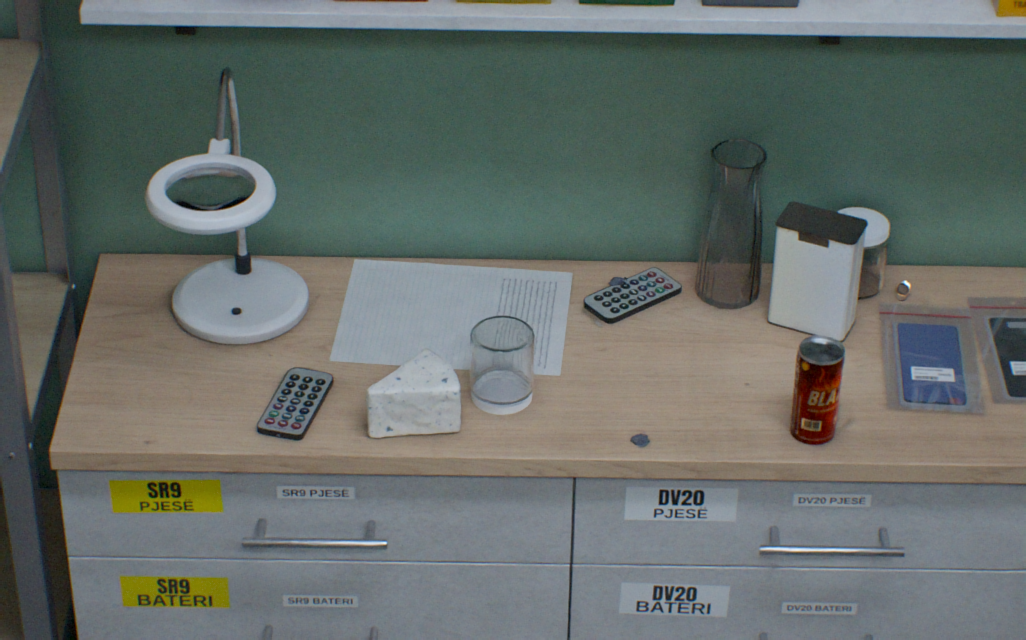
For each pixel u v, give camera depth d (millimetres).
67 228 2996
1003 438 2754
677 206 2993
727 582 2847
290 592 2861
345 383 2821
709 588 2852
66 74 2888
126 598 2867
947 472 2721
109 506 2784
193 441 2728
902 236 3017
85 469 2726
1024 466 2715
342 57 2872
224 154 2678
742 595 2859
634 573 2839
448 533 2805
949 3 2625
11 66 2802
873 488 2761
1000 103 2903
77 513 2791
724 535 2804
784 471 2721
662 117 2918
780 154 2947
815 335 2708
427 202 2992
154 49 2867
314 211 3000
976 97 2898
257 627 2894
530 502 2776
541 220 3006
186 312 2899
